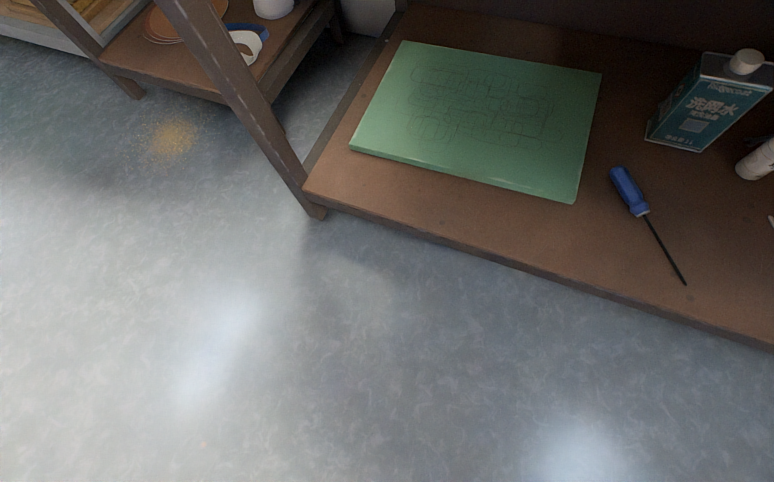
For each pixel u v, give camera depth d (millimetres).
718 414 656
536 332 743
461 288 796
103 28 1098
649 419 663
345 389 732
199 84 911
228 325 811
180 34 434
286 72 944
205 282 860
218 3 1033
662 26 791
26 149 1099
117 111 1130
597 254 635
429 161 725
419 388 720
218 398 748
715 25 752
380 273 828
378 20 1100
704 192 664
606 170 702
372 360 751
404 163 753
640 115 748
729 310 577
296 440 702
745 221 635
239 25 971
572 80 777
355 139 766
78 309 861
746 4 702
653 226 647
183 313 832
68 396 779
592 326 738
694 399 669
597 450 650
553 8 844
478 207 695
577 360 715
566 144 712
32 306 876
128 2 1138
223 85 501
